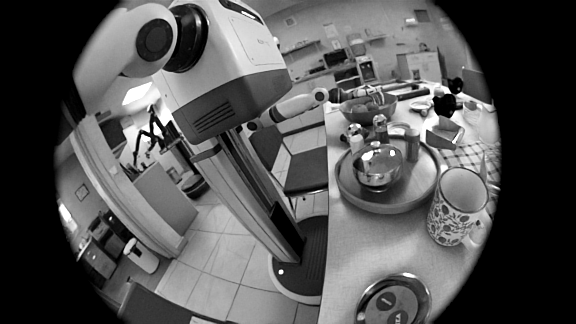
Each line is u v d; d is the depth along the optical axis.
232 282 0.911
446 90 0.427
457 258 0.083
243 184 0.440
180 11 0.114
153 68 0.117
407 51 1.662
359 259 0.184
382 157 0.210
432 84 0.551
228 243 1.287
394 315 0.085
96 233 1.351
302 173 0.906
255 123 0.652
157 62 0.115
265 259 1.013
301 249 0.710
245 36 0.202
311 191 0.802
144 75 0.114
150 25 0.076
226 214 1.690
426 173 0.207
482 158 0.125
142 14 0.062
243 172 0.472
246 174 0.483
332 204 0.304
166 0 0.672
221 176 0.408
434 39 1.360
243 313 0.668
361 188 0.270
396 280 0.120
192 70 0.189
